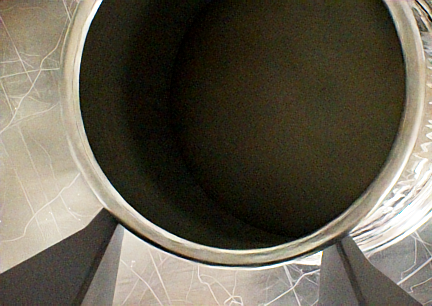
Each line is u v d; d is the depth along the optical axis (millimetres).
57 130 393
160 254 386
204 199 361
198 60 374
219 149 373
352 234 344
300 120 367
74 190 392
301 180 367
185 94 375
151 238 260
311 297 375
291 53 367
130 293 388
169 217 285
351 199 364
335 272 263
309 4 366
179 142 376
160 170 330
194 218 311
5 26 396
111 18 279
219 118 373
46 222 394
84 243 246
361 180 363
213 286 382
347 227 250
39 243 395
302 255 253
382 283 246
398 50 360
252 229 360
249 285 379
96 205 390
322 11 365
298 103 367
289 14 367
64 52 264
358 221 250
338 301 256
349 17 363
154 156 332
